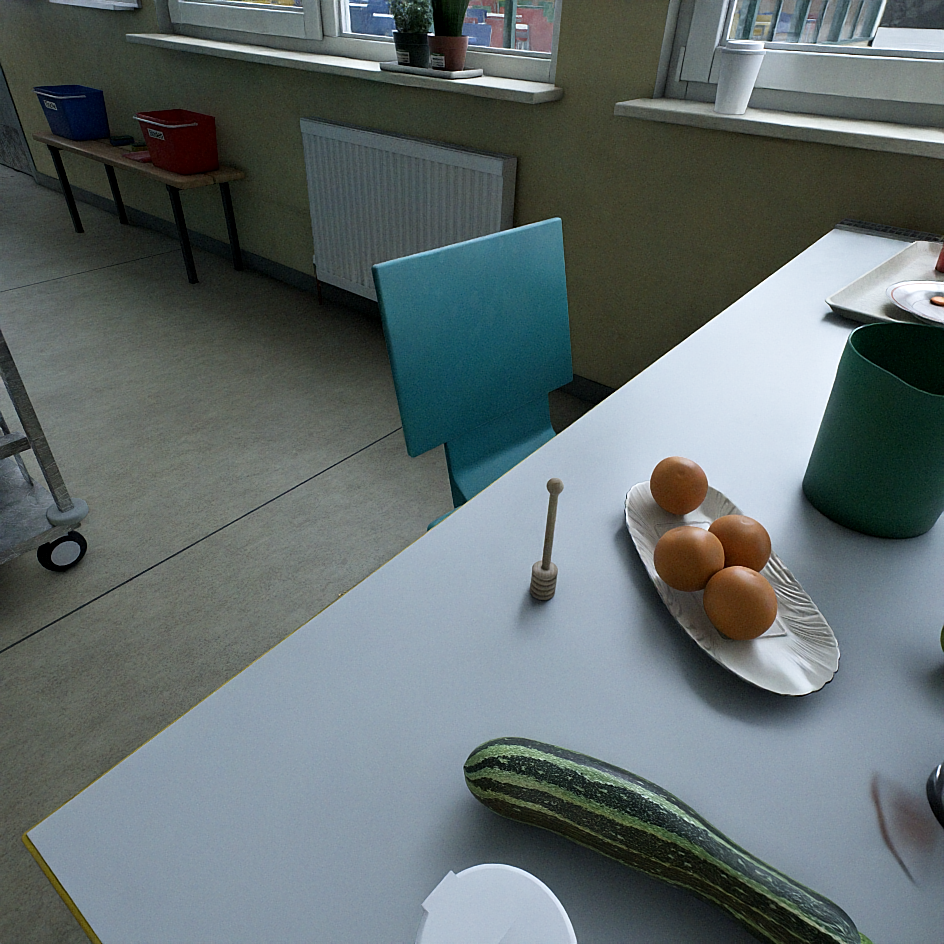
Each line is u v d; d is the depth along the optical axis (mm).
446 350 989
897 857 380
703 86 1701
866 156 1504
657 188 1823
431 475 1910
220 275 3135
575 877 365
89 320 2683
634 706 452
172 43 2640
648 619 515
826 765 423
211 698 447
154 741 421
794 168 1600
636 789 359
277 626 1447
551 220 1078
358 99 2350
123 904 349
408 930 342
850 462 582
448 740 427
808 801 403
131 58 3093
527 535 589
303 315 2796
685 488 569
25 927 988
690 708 452
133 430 2051
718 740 434
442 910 227
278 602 1503
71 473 1866
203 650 1391
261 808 389
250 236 3114
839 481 597
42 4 3364
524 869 367
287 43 2528
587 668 476
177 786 399
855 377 557
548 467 675
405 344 936
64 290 2922
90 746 1214
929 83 1416
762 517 620
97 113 3251
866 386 547
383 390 2302
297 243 2916
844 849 382
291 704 445
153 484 1837
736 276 1792
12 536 1432
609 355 2152
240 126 2816
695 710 451
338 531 1703
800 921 321
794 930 321
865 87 1484
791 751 429
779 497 646
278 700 447
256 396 2241
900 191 1492
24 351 2447
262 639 1418
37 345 2490
